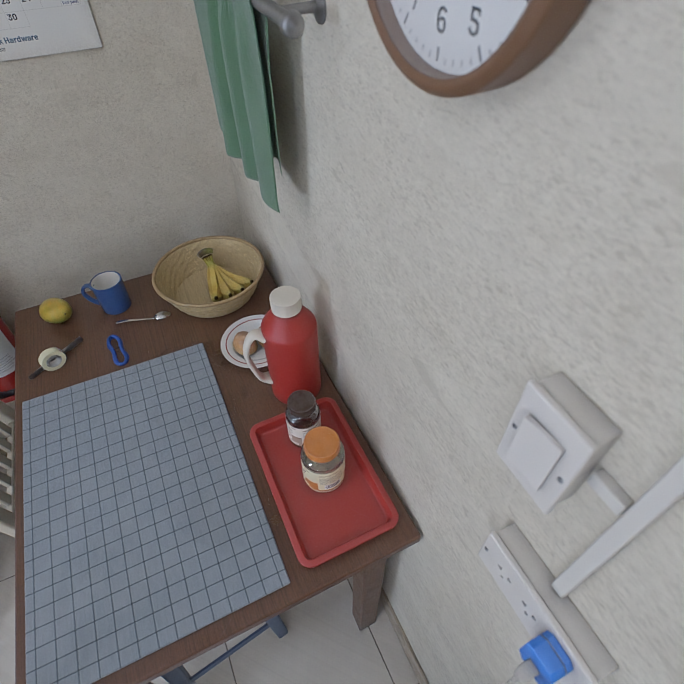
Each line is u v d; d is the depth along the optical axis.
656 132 0.270
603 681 0.500
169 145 1.343
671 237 0.282
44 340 1.233
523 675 0.482
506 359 0.473
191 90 1.274
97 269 1.497
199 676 1.242
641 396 0.339
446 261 0.517
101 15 1.090
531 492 0.443
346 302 0.873
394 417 0.835
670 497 0.329
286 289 0.927
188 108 1.301
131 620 0.788
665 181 0.274
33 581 0.831
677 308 0.293
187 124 1.327
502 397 0.502
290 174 0.935
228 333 1.216
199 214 1.523
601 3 0.275
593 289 0.347
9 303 1.446
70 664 0.748
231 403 1.091
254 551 0.861
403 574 1.138
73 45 1.098
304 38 0.668
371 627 1.435
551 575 0.522
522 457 0.426
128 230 1.456
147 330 1.253
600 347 0.358
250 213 1.432
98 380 1.131
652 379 0.326
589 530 0.441
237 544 0.870
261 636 1.422
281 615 1.460
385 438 0.922
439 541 0.828
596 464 0.399
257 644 1.409
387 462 0.961
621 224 0.309
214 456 0.991
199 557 0.855
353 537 0.880
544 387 0.393
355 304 0.831
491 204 0.419
